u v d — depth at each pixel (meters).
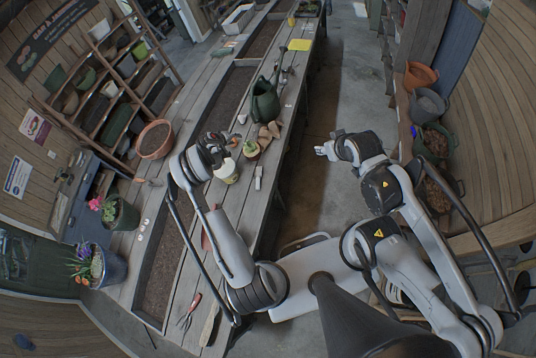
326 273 0.622
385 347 0.054
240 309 0.445
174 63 3.577
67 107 1.358
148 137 1.338
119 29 1.879
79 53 1.433
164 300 1.096
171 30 4.556
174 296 1.005
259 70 1.579
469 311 0.175
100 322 1.796
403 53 1.705
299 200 2.034
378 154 0.381
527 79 0.389
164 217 1.282
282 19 2.089
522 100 0.479
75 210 1.596
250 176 1.206
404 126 1.594
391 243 0.398
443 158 1.185
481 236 0.195
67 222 1.492
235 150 1.295
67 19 1.052
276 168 1.196
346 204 1.934
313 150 2.218
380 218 0.483
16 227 1.075
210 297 0.975
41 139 1.331
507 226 0.556
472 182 1.055
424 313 0.259
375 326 0.083
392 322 0.084
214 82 1.619
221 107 1.573
